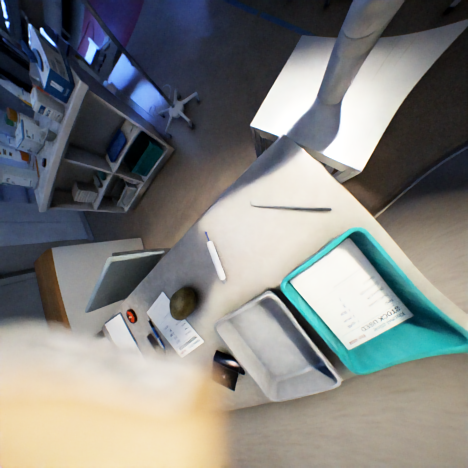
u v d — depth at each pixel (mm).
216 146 1103
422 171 622
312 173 248
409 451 157
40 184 715
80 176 974
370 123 334
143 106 1416
